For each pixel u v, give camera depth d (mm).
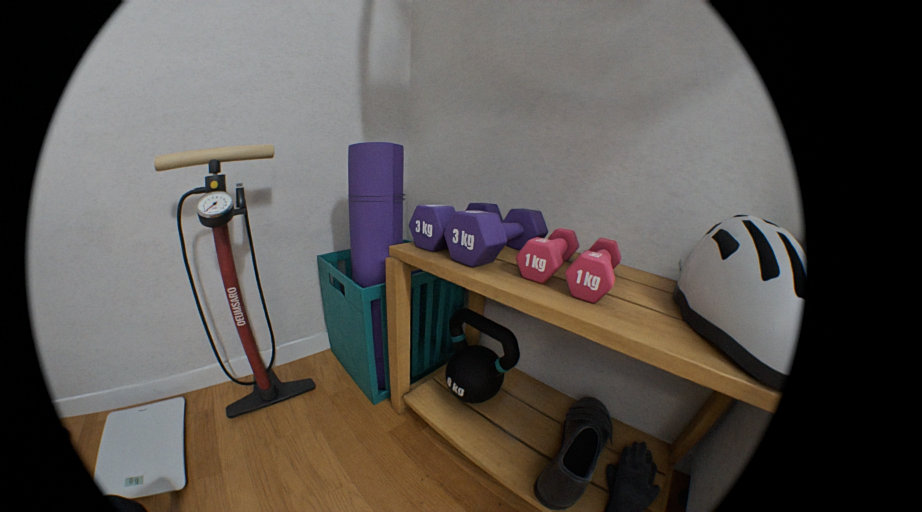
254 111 458
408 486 353
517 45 411
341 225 710
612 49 264
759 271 76
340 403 556
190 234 436
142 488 148
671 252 288
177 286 433
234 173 476
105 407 256
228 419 431
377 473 379
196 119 370
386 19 573
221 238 383
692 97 185
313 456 397
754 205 141
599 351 421
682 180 248
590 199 399
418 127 728
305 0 404
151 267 377
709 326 123
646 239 324
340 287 761
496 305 633
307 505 286
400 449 440
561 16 306
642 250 333
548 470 263
